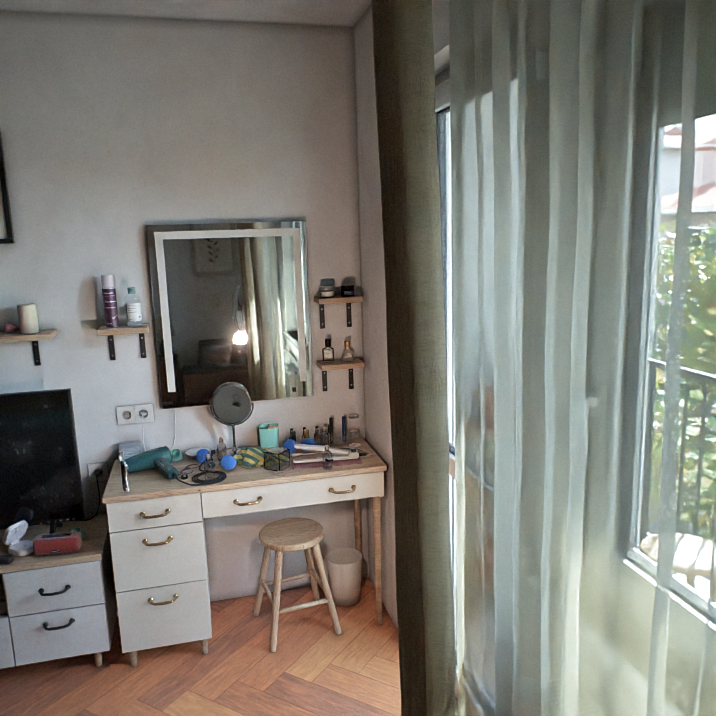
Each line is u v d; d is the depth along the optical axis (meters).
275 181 2.912
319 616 3.036
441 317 1.279
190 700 2.510
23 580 2.530
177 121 2.772
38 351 2.793
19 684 2.630
